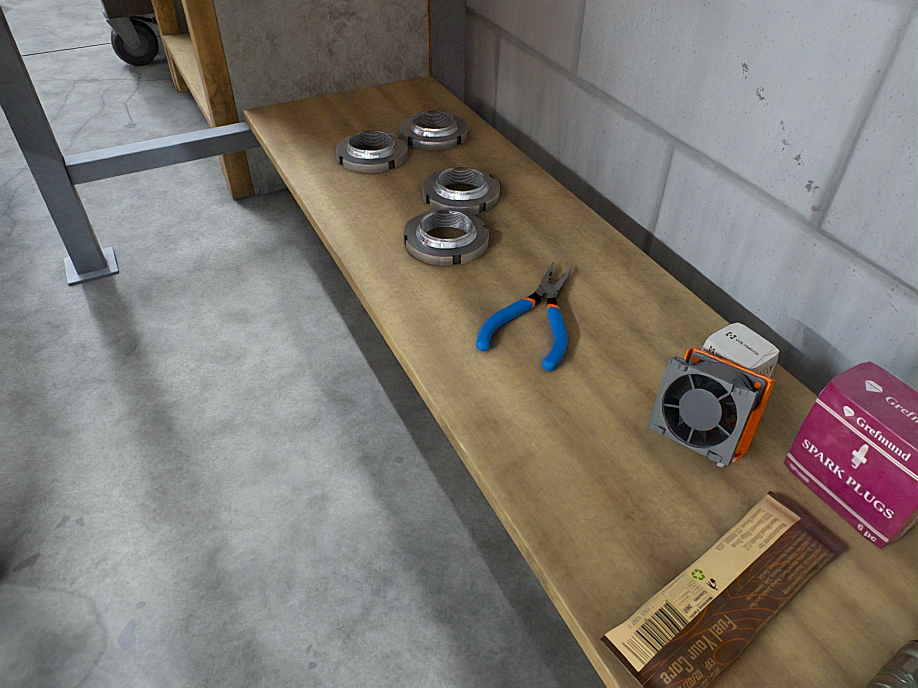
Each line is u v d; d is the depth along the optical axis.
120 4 1.459
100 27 1.790
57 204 0.935
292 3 1.022
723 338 0.565
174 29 1.421
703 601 0.439
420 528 0.711
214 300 0.978
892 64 0.540
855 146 0.589
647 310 0.680
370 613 0.644
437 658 0.614
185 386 0.854
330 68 1.109
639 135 0.831
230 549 0.690
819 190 0.633
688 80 0.735
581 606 0.455
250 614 0.641
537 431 0.565
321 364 0.886
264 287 1.001
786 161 0.655
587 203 0.973
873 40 0.548
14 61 0.812
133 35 1.549
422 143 0.914
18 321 0.940
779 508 0.501
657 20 0.749
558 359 0.614
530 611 0.647
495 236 0.772
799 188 0.652
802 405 0.590
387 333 0.653
